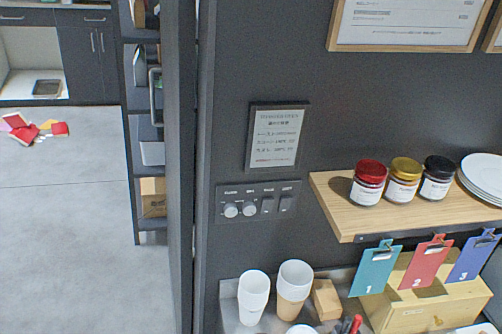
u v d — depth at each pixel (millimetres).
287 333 1114
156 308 2225
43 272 2333
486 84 994
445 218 947
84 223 2646
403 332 1192
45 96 3571
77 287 2279
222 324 1193
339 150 1016
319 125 958
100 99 3670
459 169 1067
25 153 3135
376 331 1187
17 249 2439
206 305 1262
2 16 3119
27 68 3950
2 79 3699
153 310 2214
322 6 794
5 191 2801
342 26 811
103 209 2757
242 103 880
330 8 800
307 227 1155
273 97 888
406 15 827
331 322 1211
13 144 3206
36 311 2146
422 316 1158
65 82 3834
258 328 1173
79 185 2916
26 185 2866
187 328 1530
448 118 1032
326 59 862
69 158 3138
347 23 810
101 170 3065
